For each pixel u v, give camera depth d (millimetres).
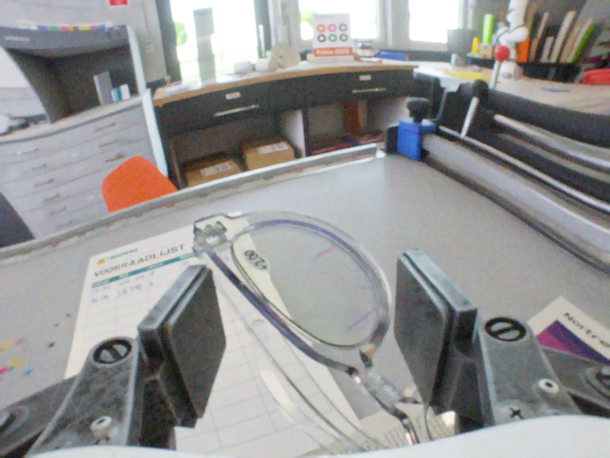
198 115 1272
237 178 455
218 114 1269
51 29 1524
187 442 159
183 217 395
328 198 408
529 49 3320
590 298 224
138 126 1767
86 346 219
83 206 1828
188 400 64
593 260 262
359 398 187
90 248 349
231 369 209
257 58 2642
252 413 179
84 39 1475
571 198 376
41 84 1584
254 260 93
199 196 438
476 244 308
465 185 416
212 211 401
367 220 360
